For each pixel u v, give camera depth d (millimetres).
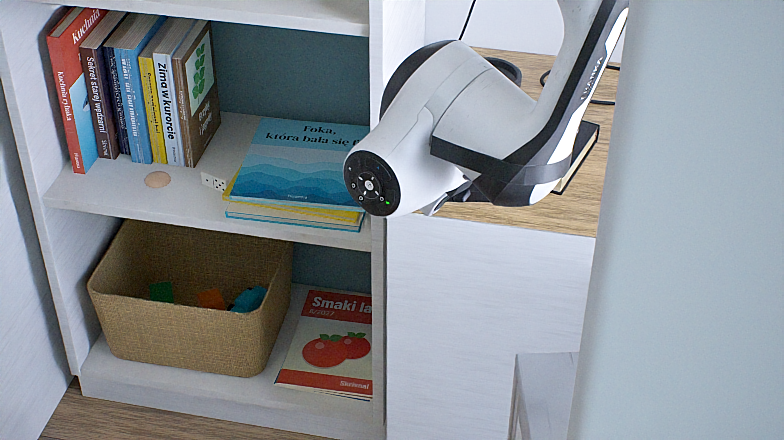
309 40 1799
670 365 212
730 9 167
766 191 184
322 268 2087
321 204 1670
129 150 1811
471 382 1624
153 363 1951
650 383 216
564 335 1534
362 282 2087
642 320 207
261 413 1947
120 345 1936
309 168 1737
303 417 1931
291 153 1768
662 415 220
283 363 1947
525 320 1532
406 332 1591
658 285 201
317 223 1673
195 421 1976
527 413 1118
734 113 177
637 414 221
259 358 1908
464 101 1056
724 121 179
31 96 1656
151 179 1751
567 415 1116
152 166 1793
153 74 1697
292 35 1799
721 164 183
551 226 1425
